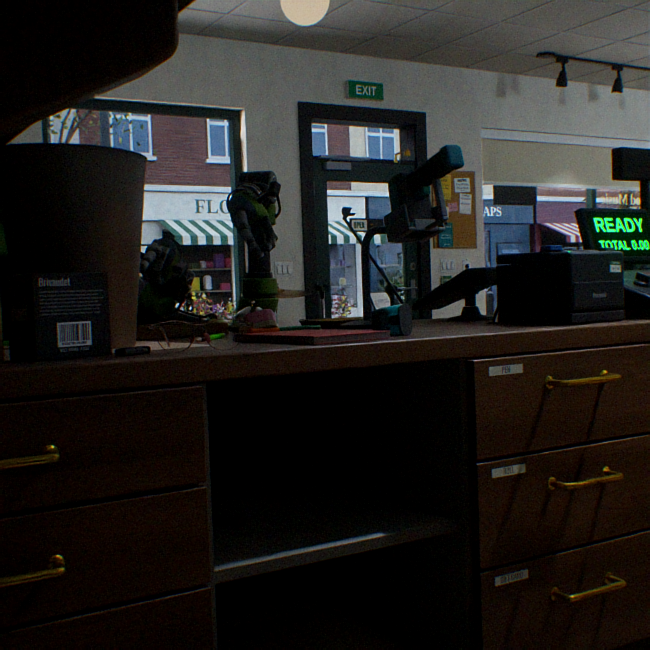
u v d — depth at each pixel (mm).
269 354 1203
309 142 6936
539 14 6287
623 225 1937
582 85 8477
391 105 7354
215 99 6550
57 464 1047
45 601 1043
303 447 1816
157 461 1111
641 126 8910
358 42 6827
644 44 7200
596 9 6220
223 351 1200
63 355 1166
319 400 1750
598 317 1588
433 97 7574
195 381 1149
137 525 1099
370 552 1623
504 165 8042
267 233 1792
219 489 1690
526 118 8120
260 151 6747
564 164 8425
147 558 1106
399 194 1599
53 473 1045
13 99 174
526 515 1431
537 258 1615
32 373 1043
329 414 1721
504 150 8039
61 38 179
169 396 1117
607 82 8534
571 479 1482
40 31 177
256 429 1843
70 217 1285
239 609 1647
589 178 8599
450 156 1504
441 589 1448
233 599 1824
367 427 1609
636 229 1954
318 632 1523
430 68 7552
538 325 1596
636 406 1560
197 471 1138
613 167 1974
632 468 1558
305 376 1793
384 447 1566
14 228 1295
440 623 1455
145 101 6306
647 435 1576
